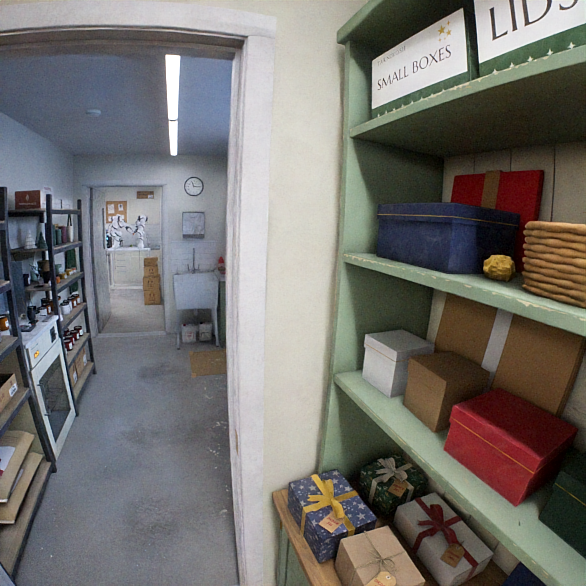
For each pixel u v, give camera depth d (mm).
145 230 7483
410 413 610
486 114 418
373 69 607
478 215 469
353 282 751
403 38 581
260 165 681
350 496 730
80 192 3611
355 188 702
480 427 420
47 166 2707
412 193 755
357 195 707
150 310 5432
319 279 803
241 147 673
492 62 350
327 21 662
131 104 1983
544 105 334
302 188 739
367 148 691
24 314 1956
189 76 1604
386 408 632
